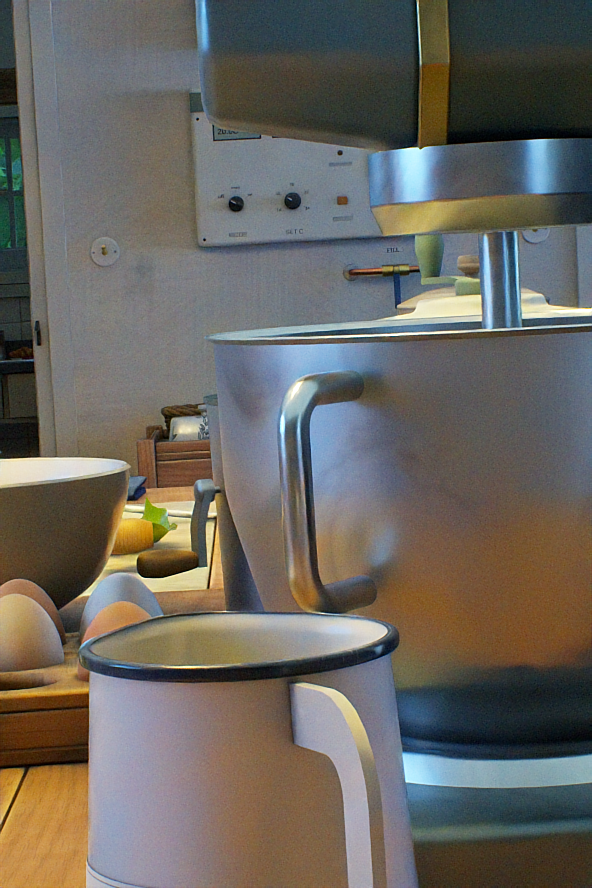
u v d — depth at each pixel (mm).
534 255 4964
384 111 726
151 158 4929
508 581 685
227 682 505
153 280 4950
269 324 4964
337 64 716
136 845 515
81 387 4966
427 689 711
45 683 1006
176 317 4958
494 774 723
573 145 730
